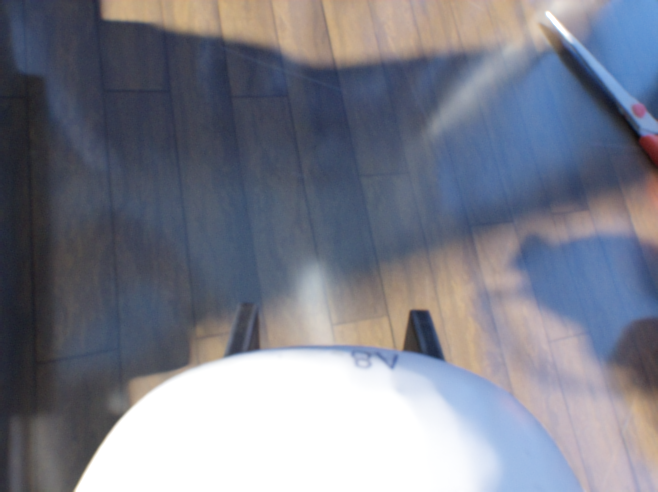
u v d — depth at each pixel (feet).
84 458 0.536
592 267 0.849
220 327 0.623
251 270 0.658
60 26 0.677
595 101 0.984
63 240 0.596
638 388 0.801
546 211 0.855
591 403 0.764
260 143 0.720
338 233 0.715
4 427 0.522
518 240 0.816
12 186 0.596
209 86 0.722
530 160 0.879
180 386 0.193
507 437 0.172
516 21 0.982
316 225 0.708
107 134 0.652
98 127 0.651
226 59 0.744
